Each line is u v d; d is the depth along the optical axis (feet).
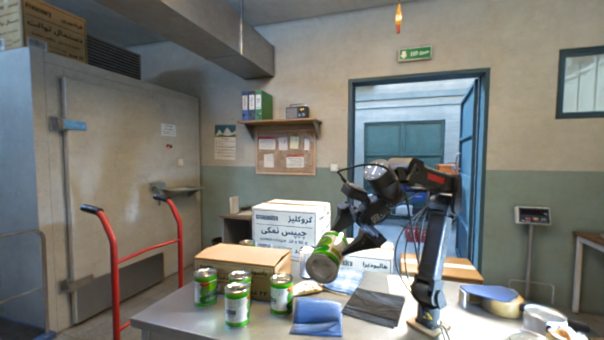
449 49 8.570
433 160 18.750
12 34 6.561
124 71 9.235
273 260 3.189
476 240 8.828
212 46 7.679
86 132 7.203
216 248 3.547
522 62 8.012
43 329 6.149
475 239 8.942
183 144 10.748
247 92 9.722
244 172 11.052
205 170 11.623
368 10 9.242
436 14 8.625
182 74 11.706
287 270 3.477
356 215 2.102
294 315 2.703
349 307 2.965
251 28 8.783
